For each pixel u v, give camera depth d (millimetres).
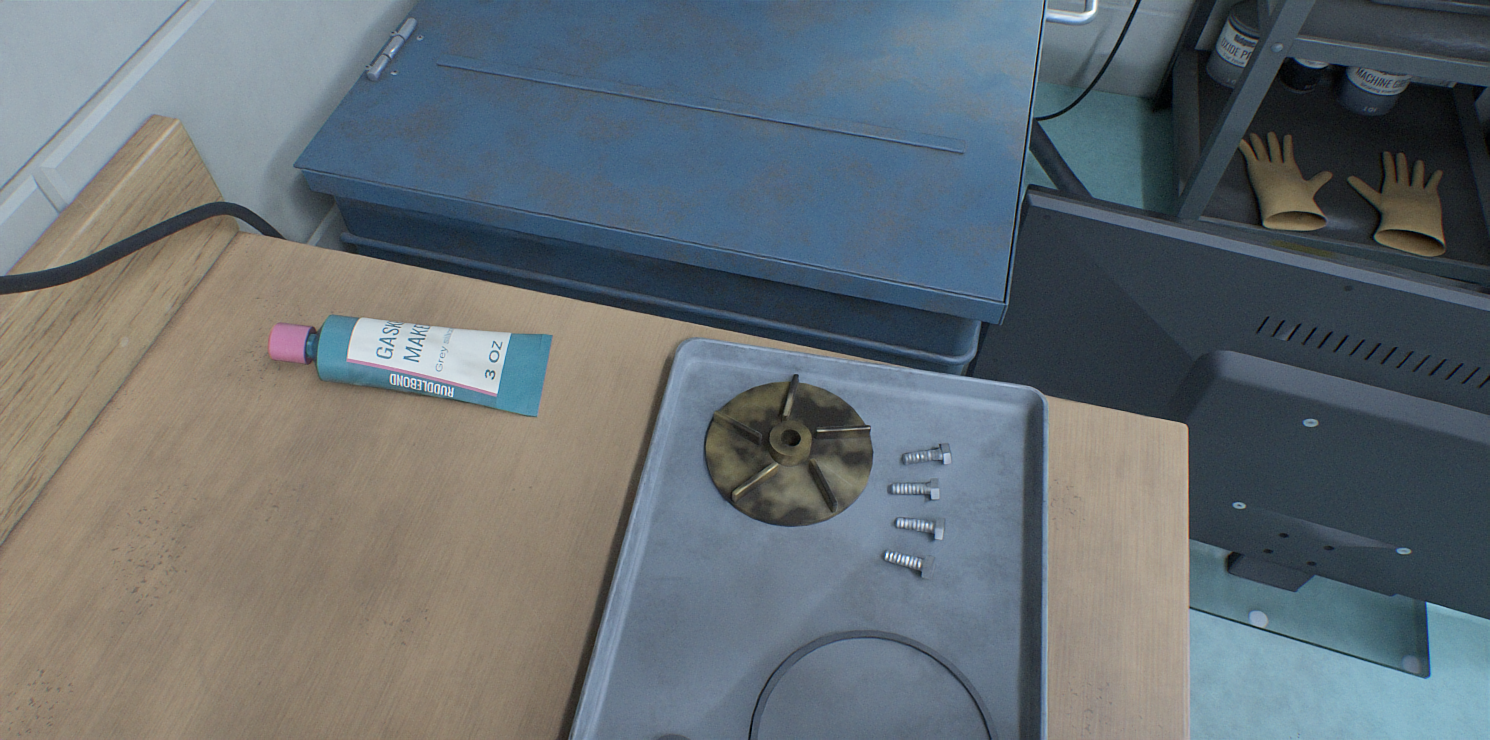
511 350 570
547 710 457
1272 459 1224
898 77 719
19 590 492
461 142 679
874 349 667
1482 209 1707
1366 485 1204
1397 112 1857
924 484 514
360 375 544
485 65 724
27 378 500
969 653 469
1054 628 480
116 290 546
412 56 735
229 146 642
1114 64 2051
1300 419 1155
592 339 584
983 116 693
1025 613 480
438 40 746
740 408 546
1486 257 1641
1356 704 1348
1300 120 1844
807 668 465
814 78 718
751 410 545
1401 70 1403
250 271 617
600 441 543
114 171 540
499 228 676
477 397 549
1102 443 541
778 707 455
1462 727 1330
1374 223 1688
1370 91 1814
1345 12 1441
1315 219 1681
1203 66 1938
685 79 718
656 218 636
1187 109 1863
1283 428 1176
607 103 703
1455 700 1351
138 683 464
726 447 531
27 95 491
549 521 514
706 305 684
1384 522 1245
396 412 554
